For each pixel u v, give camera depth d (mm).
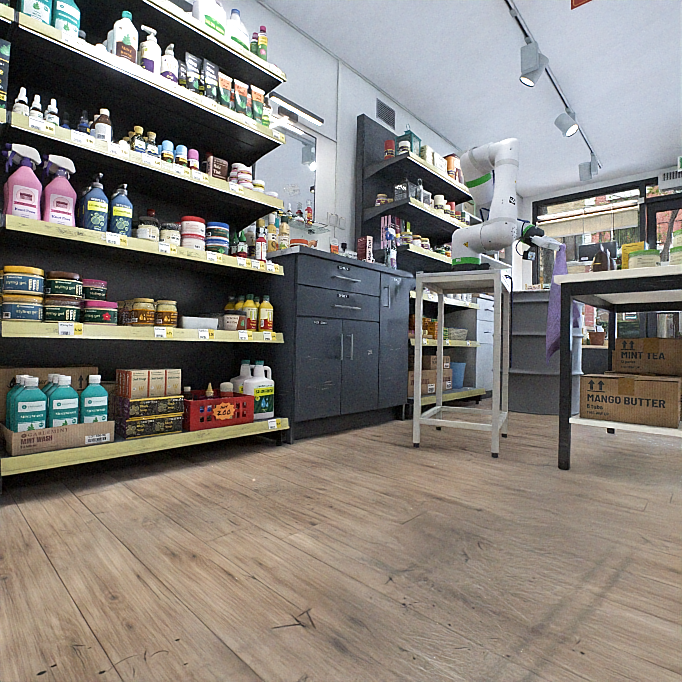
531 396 2839
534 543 953
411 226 3214
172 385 1485
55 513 1052
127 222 1400
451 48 2690
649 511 1141
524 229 2131
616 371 1636
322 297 1971
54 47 1273
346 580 791
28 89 1462
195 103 1548
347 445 1863
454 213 3088
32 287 1171
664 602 723
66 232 1225
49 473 1364
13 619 642
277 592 747
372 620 674
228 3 2188
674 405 1343
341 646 612
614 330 2211
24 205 1213
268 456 1654
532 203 5336
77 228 1250
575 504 1195
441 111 3442
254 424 1659
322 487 1309
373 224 2935
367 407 2221
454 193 3294
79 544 896
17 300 1150
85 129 1297
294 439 1936
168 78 1519
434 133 3761
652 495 1269
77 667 552
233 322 1684
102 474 1373
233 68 1823
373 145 2933
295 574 808
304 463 1571
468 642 624
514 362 2923
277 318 1944
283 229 2009
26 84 1457
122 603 698
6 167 1248
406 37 2603
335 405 2039
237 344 2070
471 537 982
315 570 824
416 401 1849
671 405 1349
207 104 1567
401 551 909
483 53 2727
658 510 1150
